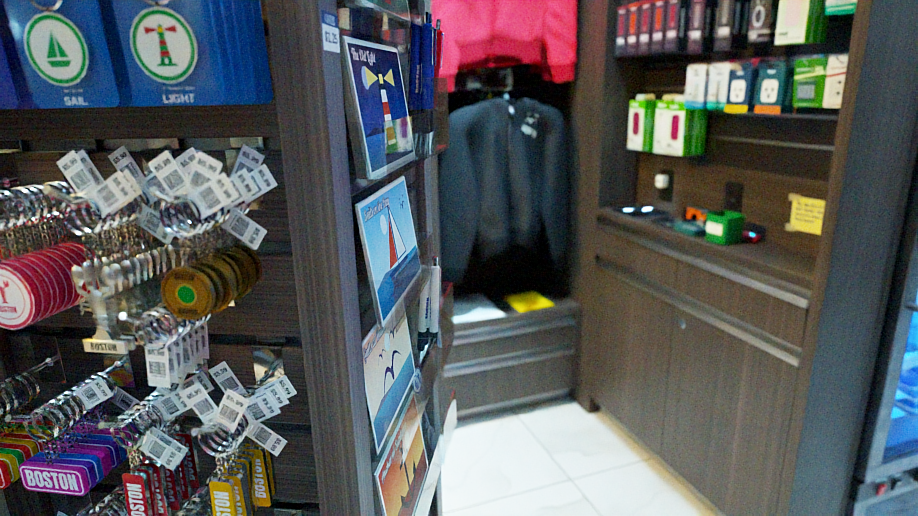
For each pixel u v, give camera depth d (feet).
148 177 1.291
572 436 7.681
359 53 1.456
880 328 4.812
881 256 4.585
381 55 1.649
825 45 4.852
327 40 1.252
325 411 1.481
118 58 1.142
